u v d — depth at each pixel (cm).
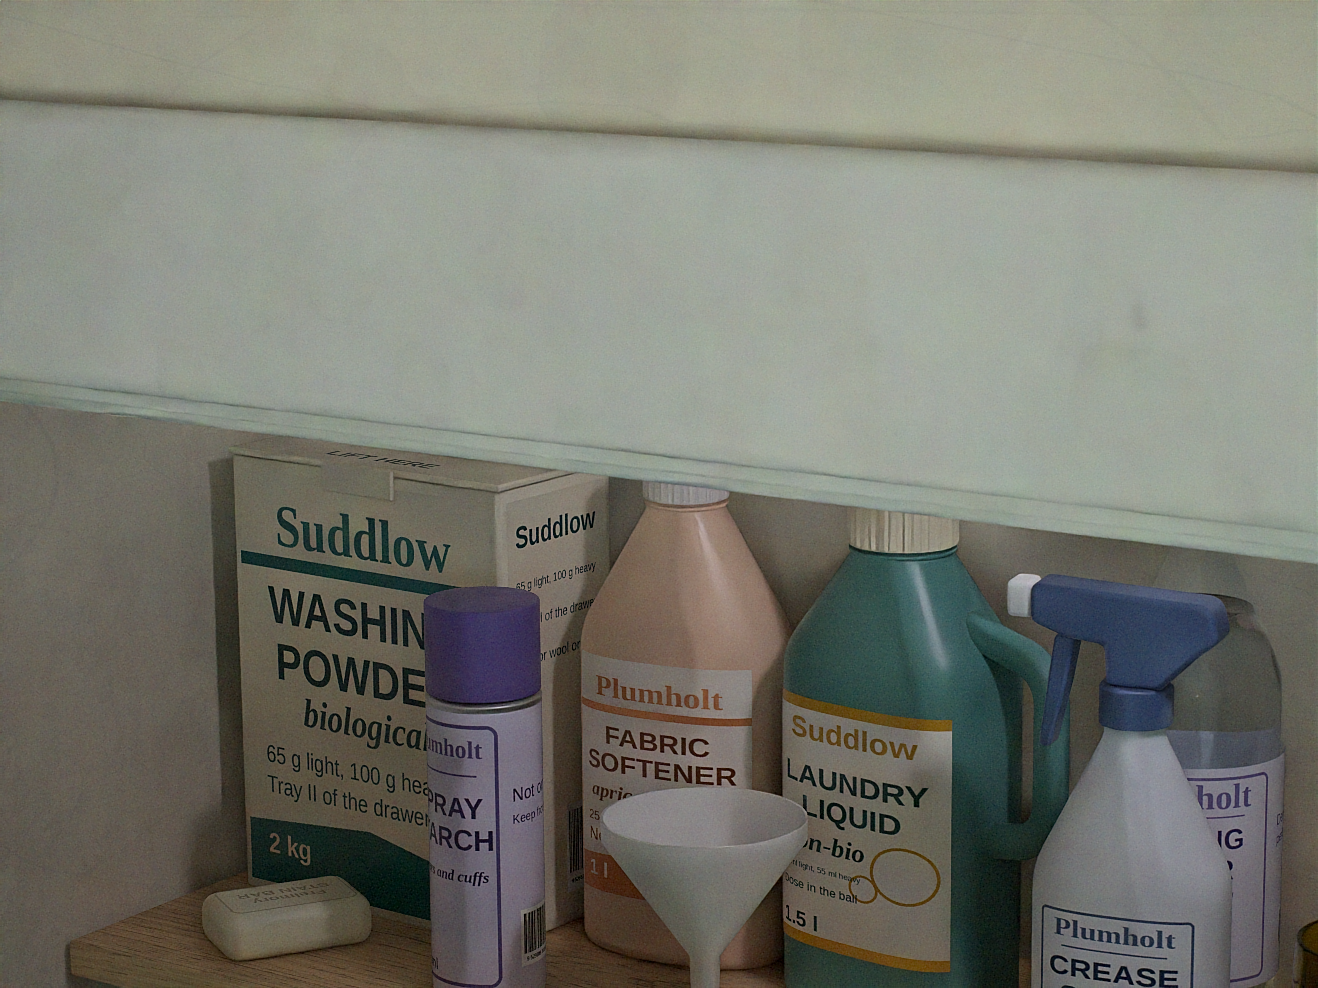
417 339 75.3
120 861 184.4
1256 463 64.4
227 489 188.5
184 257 78.8
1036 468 67.1
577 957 177.5
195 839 189.4
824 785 166.1
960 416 67.9
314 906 178.2
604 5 72.8
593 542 180.7
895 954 165.0
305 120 76.6
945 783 162.5
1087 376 66.1
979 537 174.2
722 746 172.3
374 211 75.4
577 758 181.7
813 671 165.6
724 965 174.8
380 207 75.2
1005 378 67.2
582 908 183.7
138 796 185.1
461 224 74.1
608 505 181.4
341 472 179.6
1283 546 66.1
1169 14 65.5
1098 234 65.5
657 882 159.8
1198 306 64.5
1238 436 64.6
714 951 163.2
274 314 77.5
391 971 175.7
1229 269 64.1
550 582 178.1
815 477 71.9
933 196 67.4
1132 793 148.7
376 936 181.1
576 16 73.2
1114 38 66.2
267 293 77.5
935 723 161.9
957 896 163.9
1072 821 150.1
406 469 178.0
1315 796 166.1
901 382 68.5
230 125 77.4
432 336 75.1
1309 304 63.3
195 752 188.7
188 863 189.2
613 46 72.8
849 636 164.1
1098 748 150.2
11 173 81.4
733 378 70.8
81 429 178.3
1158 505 65.8
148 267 79.4
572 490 178.7
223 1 78.7
